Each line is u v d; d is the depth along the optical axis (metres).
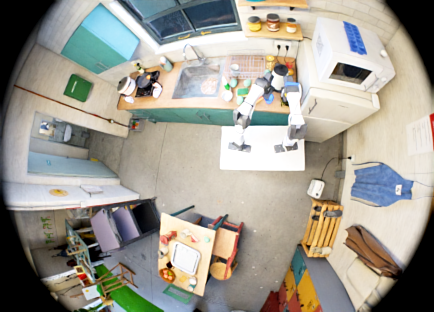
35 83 0.815
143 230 2.166
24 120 0.768
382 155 0.711
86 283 2.226
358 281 0.444
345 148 1.556
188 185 2.242
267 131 1.159
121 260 2.501
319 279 0.812
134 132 2.790
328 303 0.483
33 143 1.634
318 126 1.190
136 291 2.262
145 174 2.535
